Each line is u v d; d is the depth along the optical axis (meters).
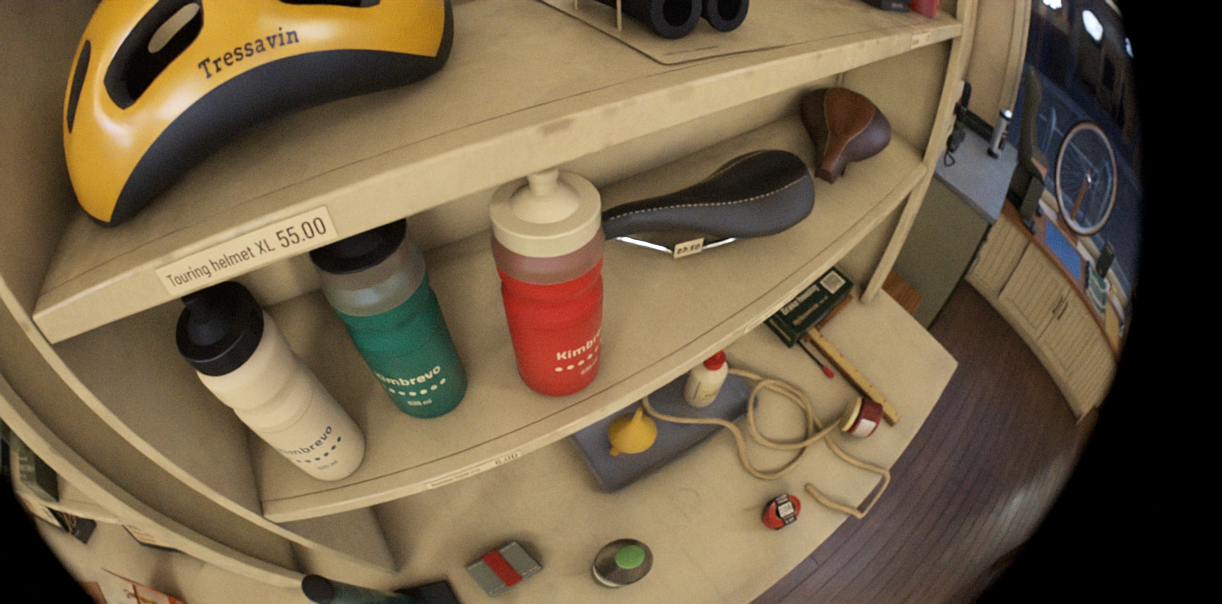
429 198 0.176
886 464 0.486
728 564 0.438
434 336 0.310
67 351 0.118
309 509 0.270
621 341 0.411
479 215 0.540
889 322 0.738
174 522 0.230
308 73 0.164
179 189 0.171
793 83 0.245
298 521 0.311
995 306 1.356
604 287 0.468
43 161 0.134
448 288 0.483
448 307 0.461
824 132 0.577
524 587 0.455
